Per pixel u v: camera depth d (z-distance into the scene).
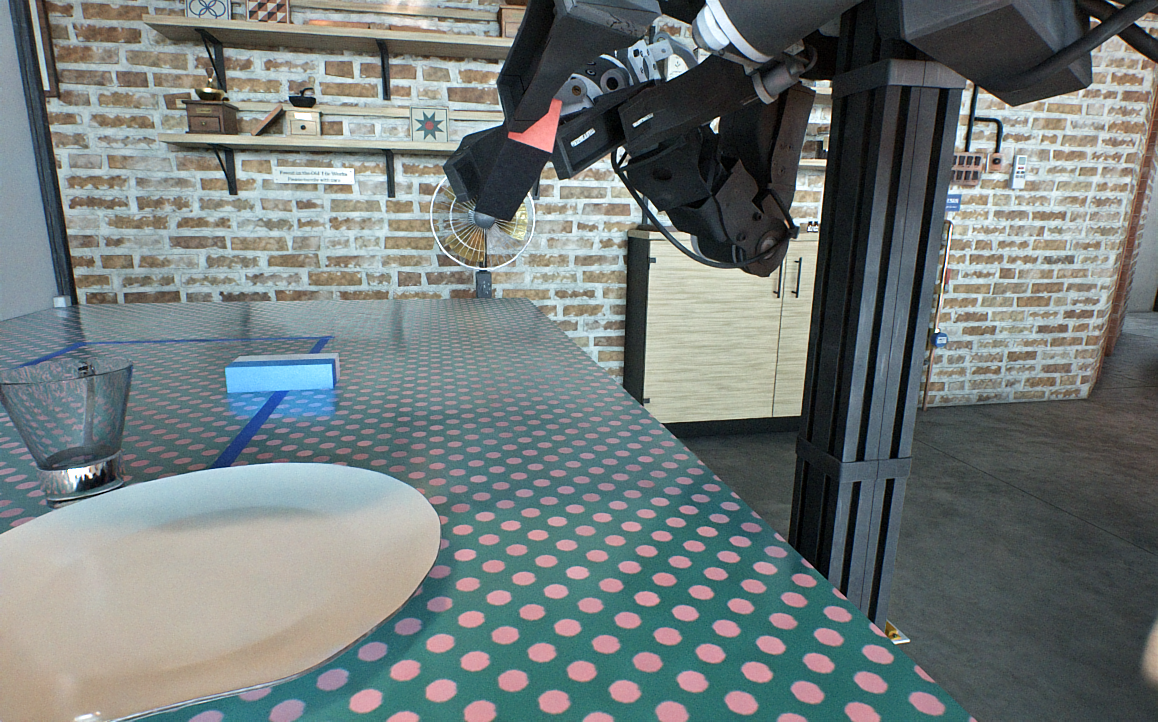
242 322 0.962
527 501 0.384
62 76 2.246
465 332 0.907
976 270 3.175
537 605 0.284
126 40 2.259
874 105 0.435
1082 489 2.331
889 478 0.494
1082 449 2.732
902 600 1.645
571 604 0.285
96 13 2.225
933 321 3.194
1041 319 3.326
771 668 0.246
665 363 2.630
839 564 0.505
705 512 0.373
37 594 0.275
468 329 0.930
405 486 0.364
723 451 2.654
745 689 0.235
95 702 0.212
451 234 2.374
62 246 1.075
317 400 0.579
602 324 2.850
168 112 2.338
